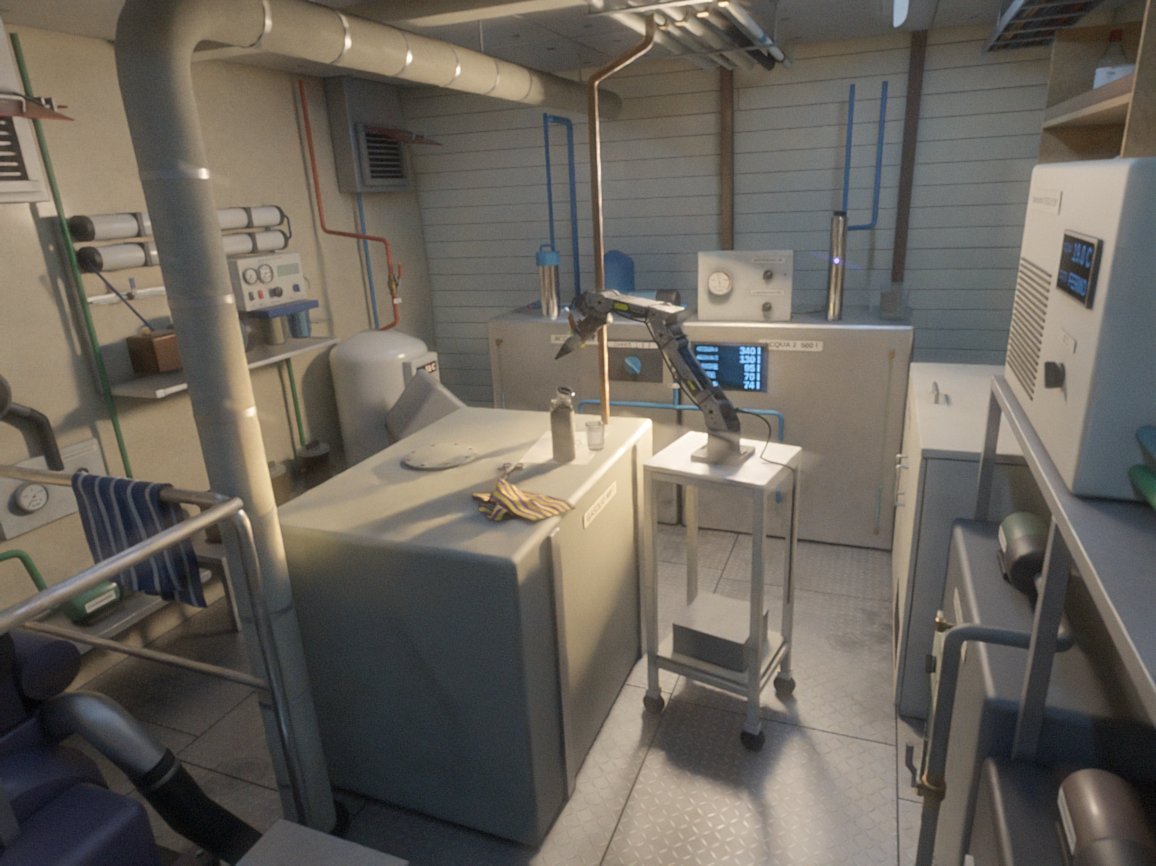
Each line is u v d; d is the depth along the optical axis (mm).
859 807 1943
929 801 1482
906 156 3330
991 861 1137
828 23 2845
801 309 3366
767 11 2594
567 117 3793
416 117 4049
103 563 1249
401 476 2122
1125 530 1026
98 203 2538
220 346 1500
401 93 4009
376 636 1827
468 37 2773
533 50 3088
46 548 2463
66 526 2519
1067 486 1160
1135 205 992
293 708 1781
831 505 3282
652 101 3626
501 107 3875
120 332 2647
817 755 2126
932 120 3275
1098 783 1054
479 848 1879
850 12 2674
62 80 2398
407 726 1890
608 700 2311
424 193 4241
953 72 3163
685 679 2481
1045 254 1442
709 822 1921
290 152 3333
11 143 2152
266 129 3195
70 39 2412
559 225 4058
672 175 3756
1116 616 834
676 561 3263
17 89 2169
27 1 2020
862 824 1892
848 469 3204
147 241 2718
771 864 1794
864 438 3137
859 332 3010
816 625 2744
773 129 3516
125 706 2488
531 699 1745
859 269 3623
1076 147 2503
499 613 1656
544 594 1770
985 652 1414
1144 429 1058
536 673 1761
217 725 2374
